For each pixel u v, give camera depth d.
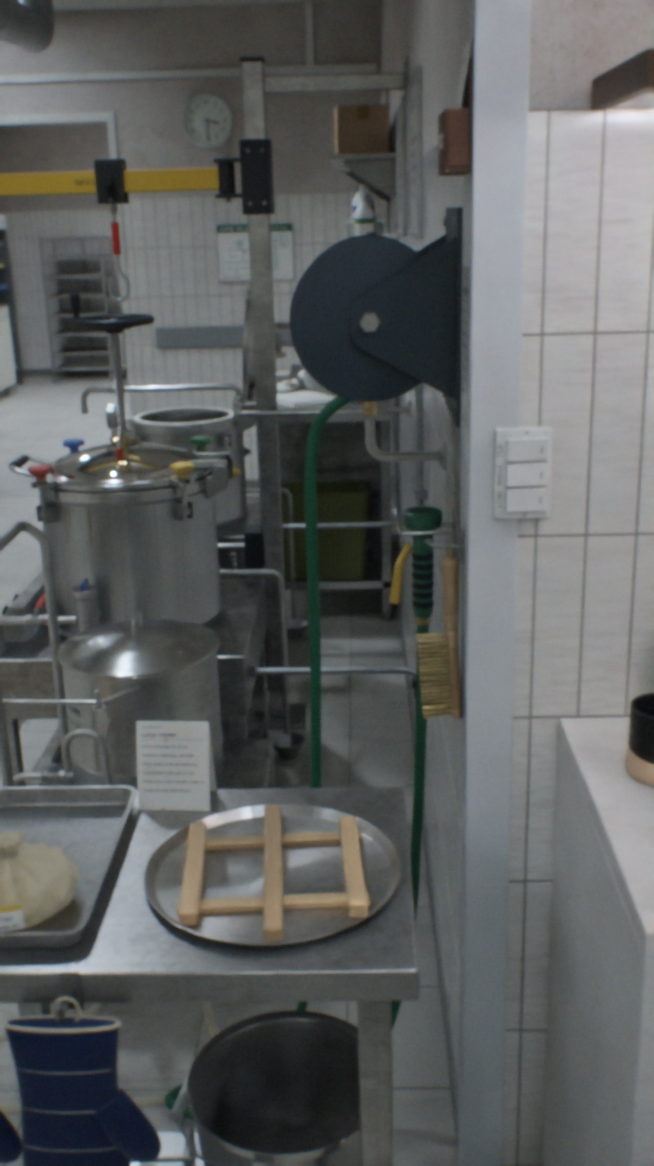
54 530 2.875
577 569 1.583
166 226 6.484
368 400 1.772
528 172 1.426
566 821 1.606
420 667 1.682
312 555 1.855
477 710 1.642
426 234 2.504
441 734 2.313
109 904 1.371
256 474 6.911
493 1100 1.852
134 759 2.299
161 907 1.359
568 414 1.518
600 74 1.390
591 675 1.630
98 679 2.257
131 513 2.794
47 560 2.557
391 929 1.308
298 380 5.025
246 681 2.818
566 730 1.609
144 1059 2.269
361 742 3.606
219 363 6.713
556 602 1.598
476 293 1.465
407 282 1.704
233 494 3.986
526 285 1.468
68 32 6.188
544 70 1.390
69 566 2.872
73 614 2.912
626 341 1.487
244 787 2.482
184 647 2.329
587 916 1.466
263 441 3.480
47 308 11.649
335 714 3.809
